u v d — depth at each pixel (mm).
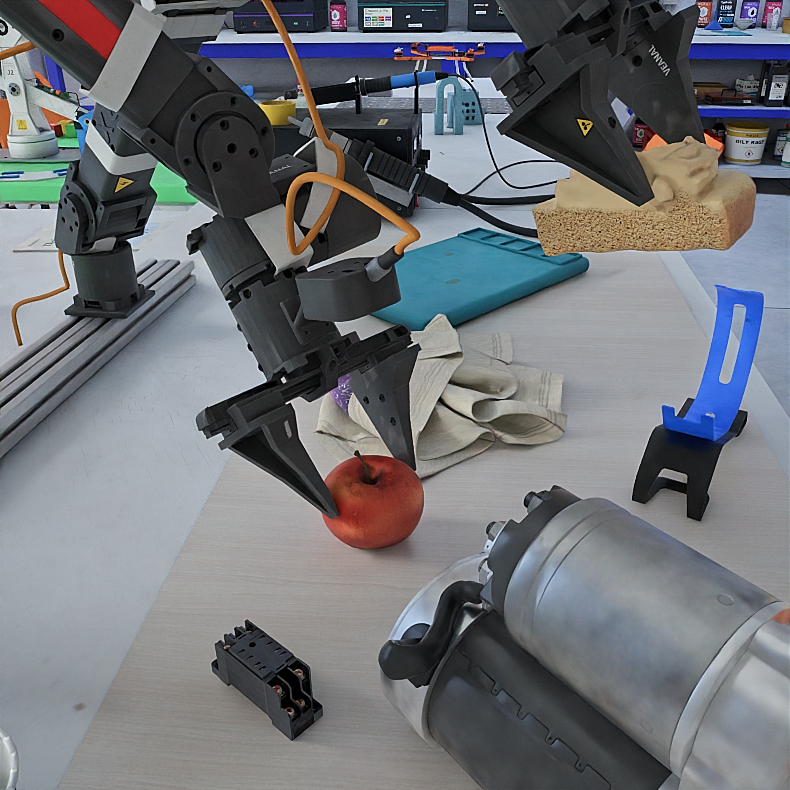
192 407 714
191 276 982
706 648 241
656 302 921
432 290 904
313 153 539
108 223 768
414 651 327
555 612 276
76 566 525
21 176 1607
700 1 4444
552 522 291
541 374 732
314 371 508
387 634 467
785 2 4553
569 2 403
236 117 452
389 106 2237
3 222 1325
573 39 379
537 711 318
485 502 581
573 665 272
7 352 869
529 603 285
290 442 486
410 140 1157
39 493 598
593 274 1006
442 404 701
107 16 408
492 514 568
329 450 639
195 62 444
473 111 1975
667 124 464
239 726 410
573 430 669
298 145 1177
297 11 4289
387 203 1205
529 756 313
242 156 463
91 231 765
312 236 495
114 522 566
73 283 1059
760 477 605
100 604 493
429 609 363
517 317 885
